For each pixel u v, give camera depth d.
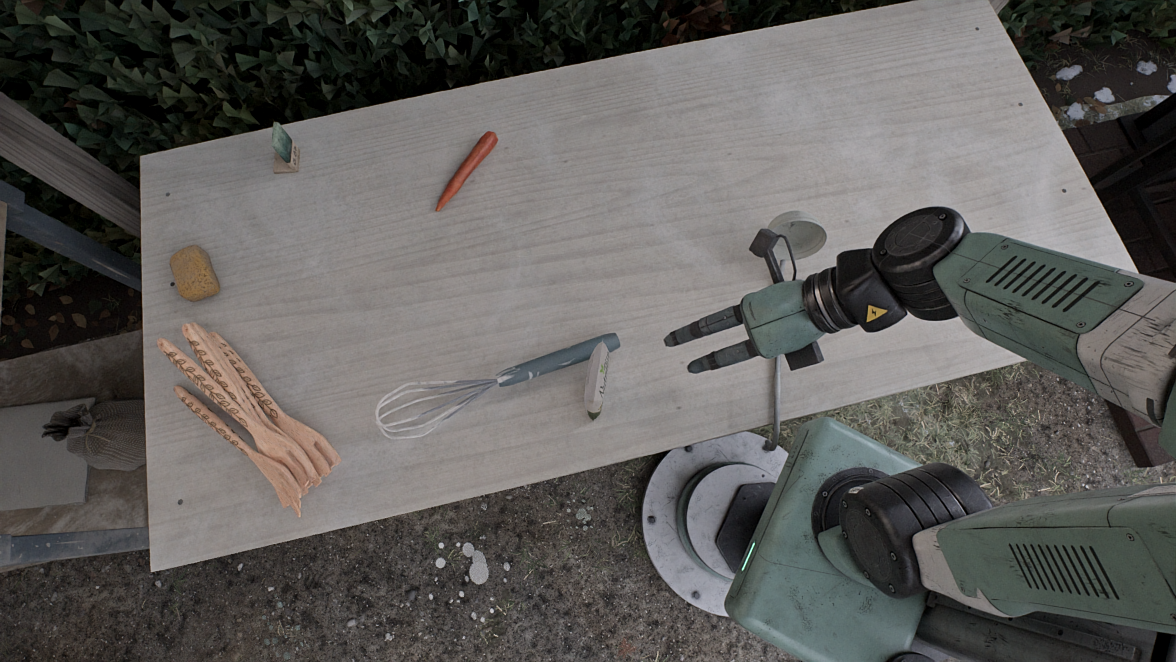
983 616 0.576
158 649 1.432
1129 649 0.421
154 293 0.888
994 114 0.968
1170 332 0.276
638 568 1.480
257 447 0.786
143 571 1.484
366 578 1.478
